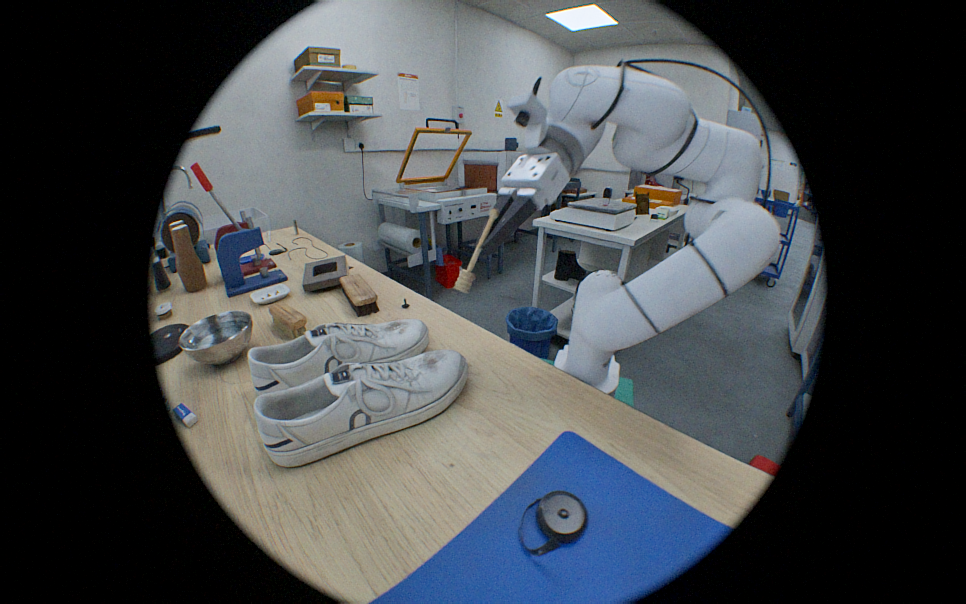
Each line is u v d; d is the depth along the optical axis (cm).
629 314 35.2
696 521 26.7
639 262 177.8
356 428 35.7
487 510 29.5
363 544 26.1
